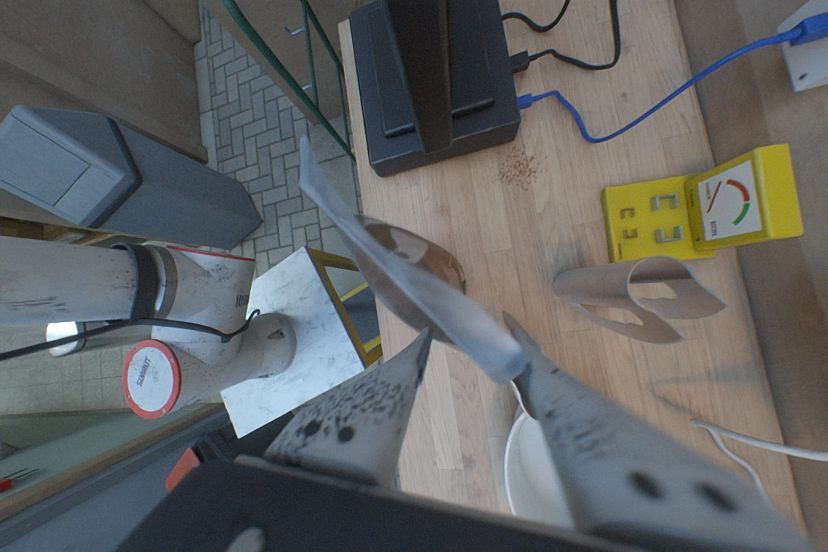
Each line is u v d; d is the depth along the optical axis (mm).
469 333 96
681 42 300
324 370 502
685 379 287
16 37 988
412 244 151
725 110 272
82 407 1870
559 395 68
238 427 547
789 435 263
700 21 282
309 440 59
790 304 245
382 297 157
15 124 749
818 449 242
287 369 523
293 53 1051
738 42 252
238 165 1599
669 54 302
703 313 187
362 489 52
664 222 287
